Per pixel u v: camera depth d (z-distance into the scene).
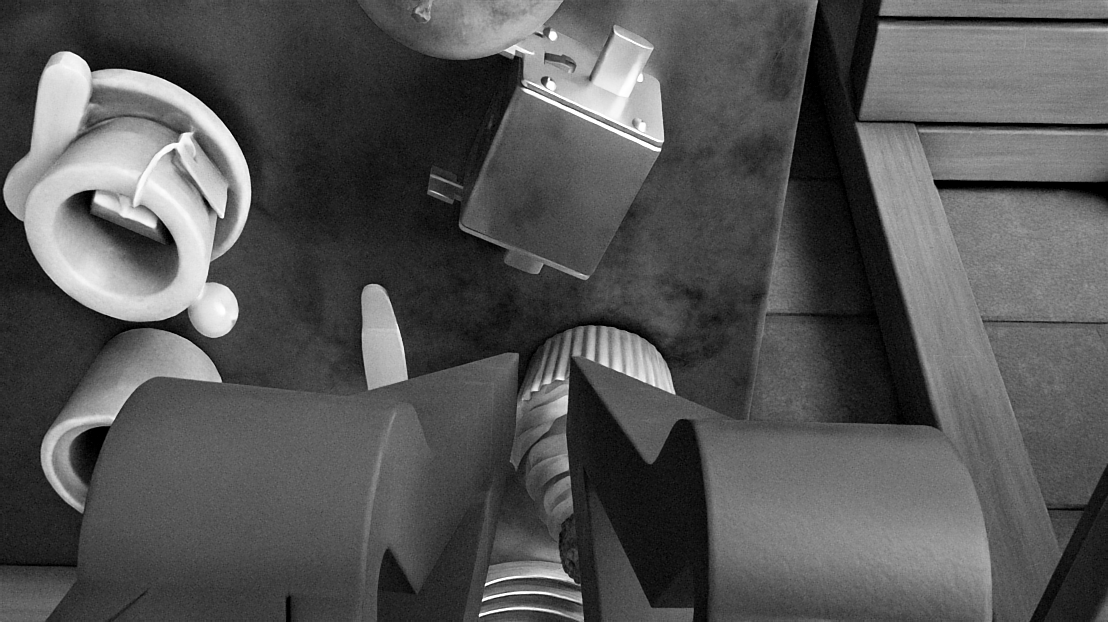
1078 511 0.882
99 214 0.318
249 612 0.067
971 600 0.070
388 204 0.346
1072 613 0.557
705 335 0.379
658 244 0.353
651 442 0.098
